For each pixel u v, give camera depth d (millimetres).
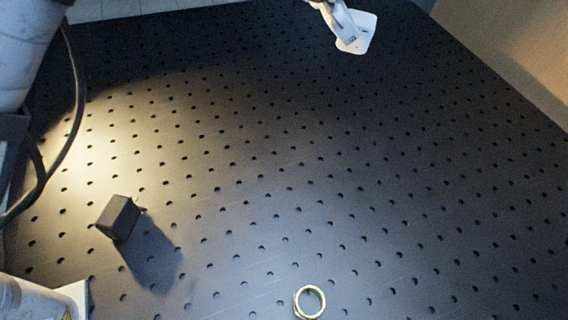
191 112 765
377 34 1023
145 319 492
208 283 529
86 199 610
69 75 820
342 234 597
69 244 555
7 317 342
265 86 838
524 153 750
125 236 558
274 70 881
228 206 618
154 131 726
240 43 949
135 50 899
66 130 709
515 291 551
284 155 702
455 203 653
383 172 690
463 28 1295
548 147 764
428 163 712
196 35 961
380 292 537
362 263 565
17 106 218
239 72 875
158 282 526
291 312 510
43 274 523
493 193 673
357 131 759
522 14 1034
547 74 974
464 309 528
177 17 1015
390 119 790
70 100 766
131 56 882
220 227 591
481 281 558
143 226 583
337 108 803
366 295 533
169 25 985
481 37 1209
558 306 540
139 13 2466
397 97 842
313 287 506
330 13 516
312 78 870
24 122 215
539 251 599
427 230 612
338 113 793
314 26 1030
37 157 248
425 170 700
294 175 671
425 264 571
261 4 1096
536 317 527
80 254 546
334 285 539
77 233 568
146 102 777
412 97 846
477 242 603
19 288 368
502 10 1106
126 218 548
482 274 566
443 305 530
